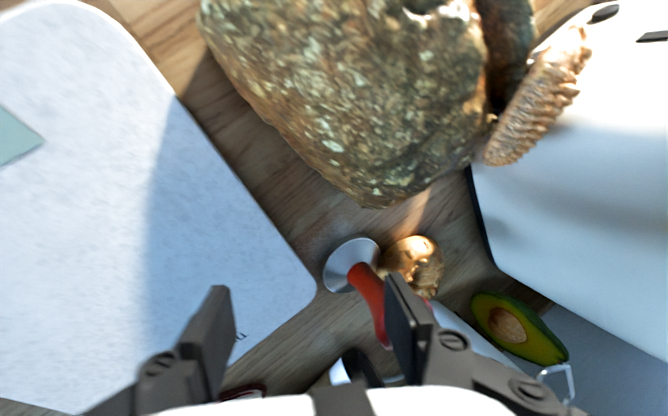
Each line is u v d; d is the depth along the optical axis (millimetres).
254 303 209
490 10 118
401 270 256
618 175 165
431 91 115
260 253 193
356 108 118
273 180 195
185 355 98
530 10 117
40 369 162
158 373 89
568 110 181
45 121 120
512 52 127
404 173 146
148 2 131
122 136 133
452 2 103
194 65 148
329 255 236
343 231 242
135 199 146
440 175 167
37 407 190
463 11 101
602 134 167
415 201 265
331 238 239
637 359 356
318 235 232
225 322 125
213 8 108
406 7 100
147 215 152
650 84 160
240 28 107
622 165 162
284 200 205
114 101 126
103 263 152
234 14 106
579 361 374
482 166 242
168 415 68
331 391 70
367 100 116
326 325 285
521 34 121
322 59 107
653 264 182
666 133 149
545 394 81
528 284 326
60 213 135
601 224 189
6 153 119
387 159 136
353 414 63
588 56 126
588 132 172
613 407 339
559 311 418
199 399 99
